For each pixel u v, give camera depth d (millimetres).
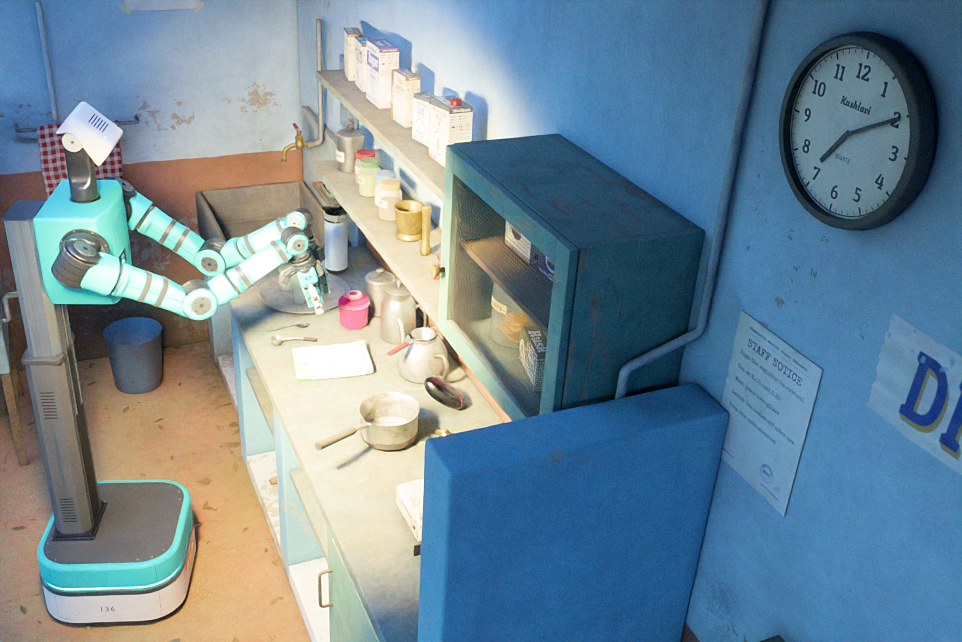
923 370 1371
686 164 1807
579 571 1827
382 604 2146
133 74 4029
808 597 1675
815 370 1570
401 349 2840
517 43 2354
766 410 1698
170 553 3088
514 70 2390
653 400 1815
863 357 1474
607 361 1836
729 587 1886
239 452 3982
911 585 1455
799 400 1616
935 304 1337
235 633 3154
